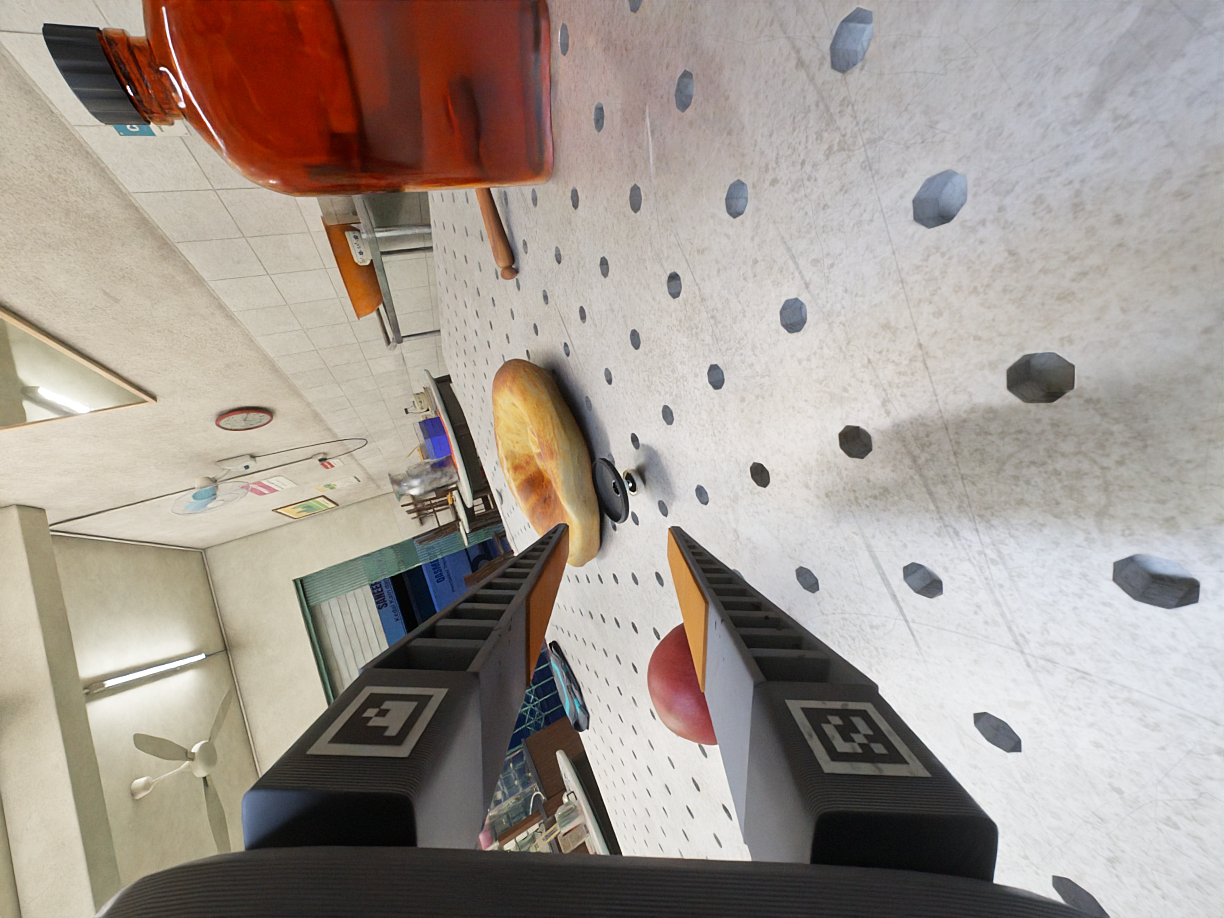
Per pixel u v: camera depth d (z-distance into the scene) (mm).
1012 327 102
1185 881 105
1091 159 84
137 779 3013
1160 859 108
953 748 150
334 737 55
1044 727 122
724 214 167
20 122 1033
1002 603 122
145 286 1548
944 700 147
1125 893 117
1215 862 99
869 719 60
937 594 142
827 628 186
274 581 4839
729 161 158
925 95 103
